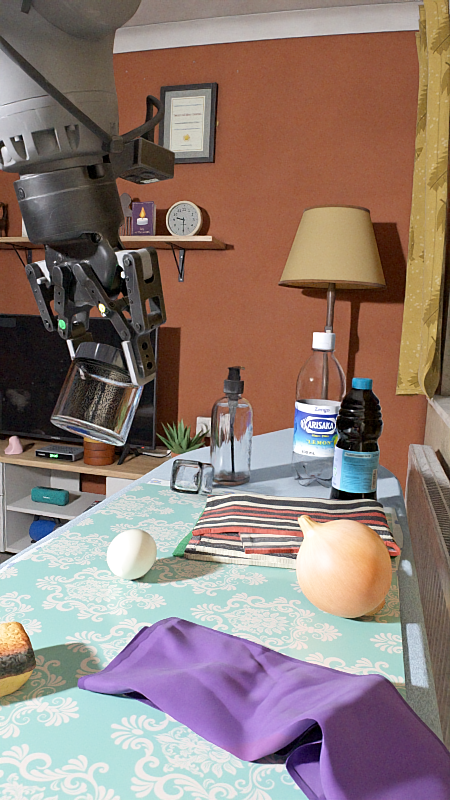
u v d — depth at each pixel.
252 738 0.288
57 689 0.326
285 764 0.276
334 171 2.268
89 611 0.419
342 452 0.661
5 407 2.542
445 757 0.288
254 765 0.274
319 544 0.414
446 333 1.859
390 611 0.439
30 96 0.342
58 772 0.262
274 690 0.324
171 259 2.493
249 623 0.413
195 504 0.685
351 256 1.920
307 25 2.205
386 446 2.345
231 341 2.465
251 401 2.474
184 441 2.219
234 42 2.308
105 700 0.319
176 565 0.509
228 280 2.437
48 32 0.327
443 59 1.622
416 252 1.821
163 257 2.501
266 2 2.116
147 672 0.337
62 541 0.550
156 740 0.289
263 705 0.313
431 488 1.282
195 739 0.291
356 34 2.180
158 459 2.449
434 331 1.687
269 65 2.283
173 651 0.363
